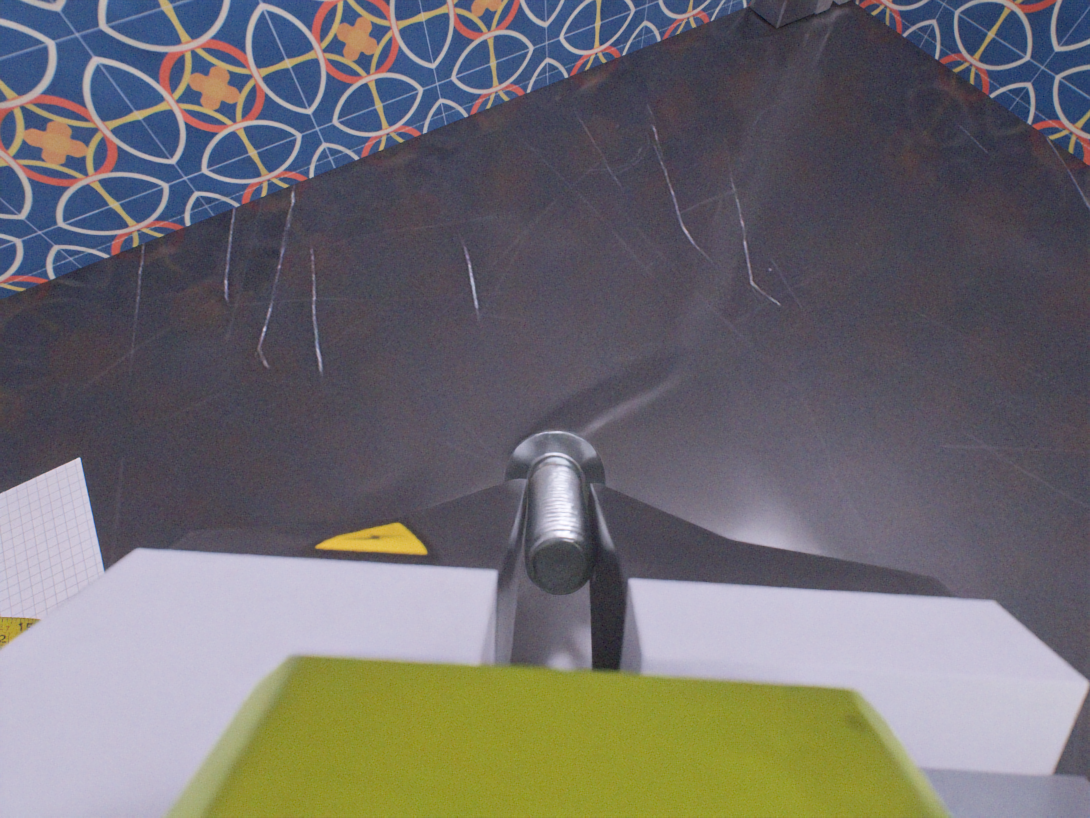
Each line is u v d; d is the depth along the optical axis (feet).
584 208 1.230
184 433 1.012
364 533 0.226
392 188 1.269
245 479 0.971
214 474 0.976
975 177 1.246
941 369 1.037
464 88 1.308
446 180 1.276
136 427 1.019
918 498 0.932
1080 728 0.784
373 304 1.128
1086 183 1.232
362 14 1.079
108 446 1.004
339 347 1.085
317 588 0.175
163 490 0.965
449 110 1.333
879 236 1.178
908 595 0.203
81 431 1.018
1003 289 1.112
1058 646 0.830
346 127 1.239
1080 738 0.779
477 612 0.168
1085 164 1.257
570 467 0.409
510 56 1.303
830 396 1.017
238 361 1.076
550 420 1.008
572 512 0.324
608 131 1.336
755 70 1.424
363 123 1.251
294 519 0.938
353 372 1.060
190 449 0.998
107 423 1.024
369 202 1.251
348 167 1.301
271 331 1.105
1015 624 0.177
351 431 1.007
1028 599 0.859
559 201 1.241
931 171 1.257
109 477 0.978
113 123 1.014
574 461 0.421
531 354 1.069
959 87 1.379
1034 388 1.016
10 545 0.928
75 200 1.081
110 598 0.165
